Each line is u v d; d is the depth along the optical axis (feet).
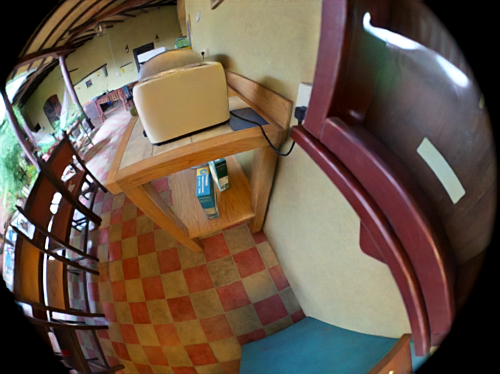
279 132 1.382
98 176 5.198
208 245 3.497
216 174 2.751
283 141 1.499
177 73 0.876
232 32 1.550
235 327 2.209
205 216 2.792
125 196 4.451
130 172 1.077
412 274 0.165
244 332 2.123
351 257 0.968
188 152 1.191
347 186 0.391
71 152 2.638
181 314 2.339
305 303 2.157
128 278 2.719
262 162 1.707
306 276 1.919
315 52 0.692
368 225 0.329
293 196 1.760
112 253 3.095
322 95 0.387
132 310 2.151
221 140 1.275
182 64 1.836
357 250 0.895
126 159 1.197
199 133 1.369
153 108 0.977
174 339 1.862
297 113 0.907
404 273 0.183
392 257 0.236
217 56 2.623
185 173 3.512
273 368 0.763
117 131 7.992
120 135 7.494
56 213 2.183
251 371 0.794
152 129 1.112
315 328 1.418
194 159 1.250
